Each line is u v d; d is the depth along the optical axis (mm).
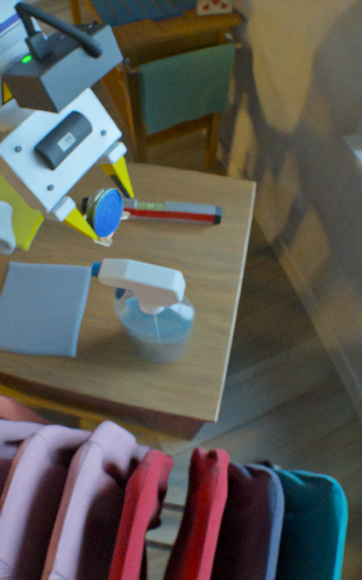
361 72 835
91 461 446
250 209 747
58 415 1542
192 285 698
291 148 1310
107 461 530
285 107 1227
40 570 522
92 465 446
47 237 728
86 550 485
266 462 1431
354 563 1335
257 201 1729
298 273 1623
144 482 431
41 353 657
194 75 1235
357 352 1415
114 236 728
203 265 710
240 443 1513
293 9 932
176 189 760
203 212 701
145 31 1115
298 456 1493
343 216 1191
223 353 661
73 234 729
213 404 634
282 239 1670
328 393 1573
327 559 385
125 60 1167
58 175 360
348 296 1343
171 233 730
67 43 243
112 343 665
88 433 643
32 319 676
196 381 646
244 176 1770
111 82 1722
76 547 399
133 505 413
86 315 680
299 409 1554
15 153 326
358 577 1313
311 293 1594
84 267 707
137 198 754
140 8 1158
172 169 776
